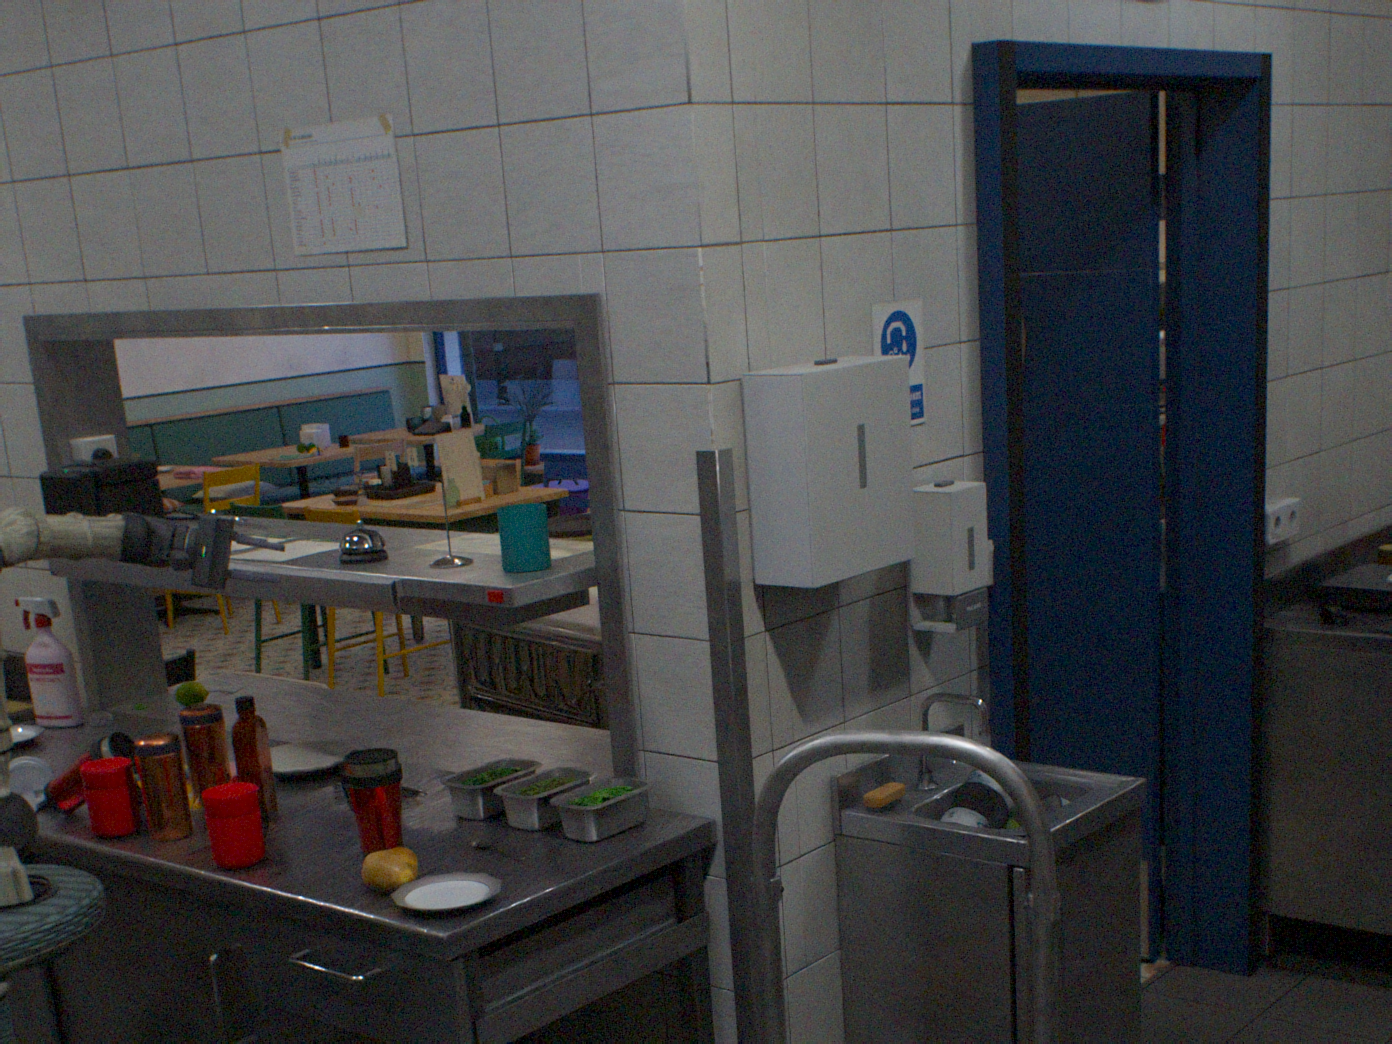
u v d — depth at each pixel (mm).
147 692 4278
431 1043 2809
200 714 3350
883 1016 3353
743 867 3133
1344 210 4629
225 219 3513
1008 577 3566
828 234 3083
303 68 3279
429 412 11582
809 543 2950
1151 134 4211
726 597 3004
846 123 3081
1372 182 4736
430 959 2757
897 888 3256
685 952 3134
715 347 2907
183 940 3201
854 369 2969
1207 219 4229
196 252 3591
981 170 3376
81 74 3663
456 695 8089
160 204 3619
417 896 2850
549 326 3068
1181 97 4179
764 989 2651
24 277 3959
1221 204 4201
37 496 4148
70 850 3281
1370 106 4665
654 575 3087
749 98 2890
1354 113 4598
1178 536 4477
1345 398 4787
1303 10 4310
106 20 3575
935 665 3499
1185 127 4191
